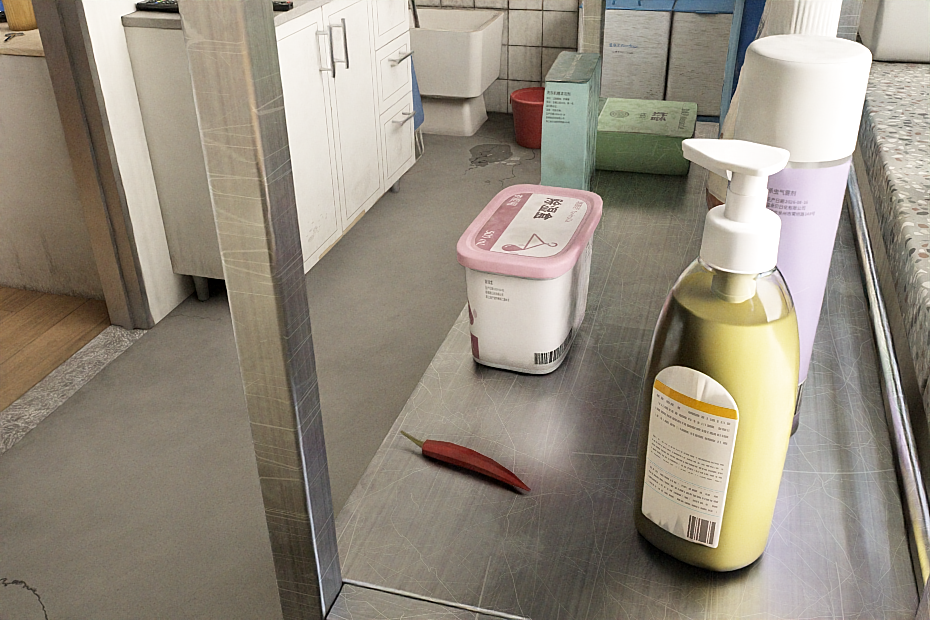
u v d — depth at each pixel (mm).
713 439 419
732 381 402
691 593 451
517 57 3941
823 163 465
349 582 464
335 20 2465
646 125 964
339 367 2254
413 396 606
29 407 2129
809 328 520
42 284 2624
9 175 2459
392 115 2970
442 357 648
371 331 2405
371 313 2491
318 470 413
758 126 467
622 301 715
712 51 3311
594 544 482
